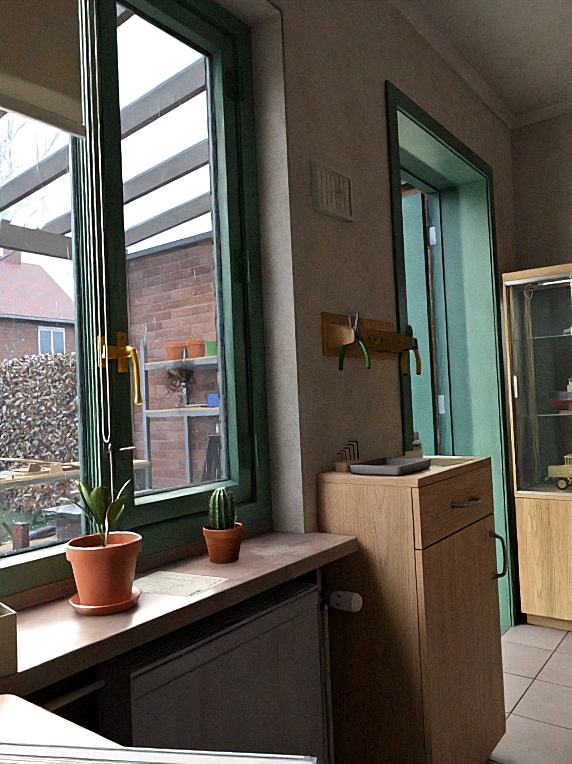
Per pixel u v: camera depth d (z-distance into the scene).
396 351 2.018
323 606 1.538
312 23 1.760
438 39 2.465
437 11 2.317
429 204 3.095
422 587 1.463
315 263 1.704
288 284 1.635
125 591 1.066
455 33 2.463
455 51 2.577
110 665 1.055
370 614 1.546
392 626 1.509
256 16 1.665
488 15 2.355
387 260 2.055
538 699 2.175
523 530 2.852
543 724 2.011
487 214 2.918
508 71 2.774
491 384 2.908
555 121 3.157
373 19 2.070
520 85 2.906
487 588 1.803
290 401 1.632
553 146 3.163
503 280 2.905
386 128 2.104
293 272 1.633
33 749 0.625
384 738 1.523
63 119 1.176
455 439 3.015
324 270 1.739
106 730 1.047
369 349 1.837
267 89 1.678
